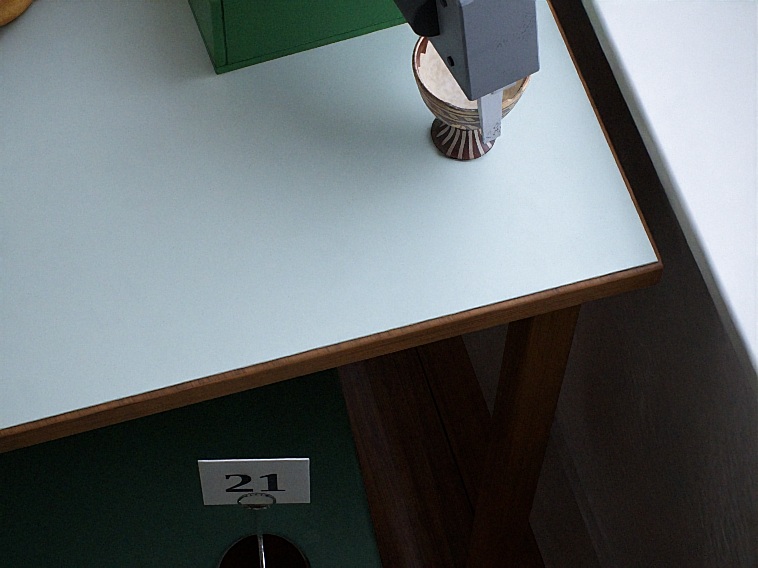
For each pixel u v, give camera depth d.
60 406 1.116
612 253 1.177
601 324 1.482
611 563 1.620
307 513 1.398
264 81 1.235
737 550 1.290
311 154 1.208
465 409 1.947
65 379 1.125
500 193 1.197
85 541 1.383
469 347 1.964
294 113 1.223
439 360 1.975
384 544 1.872
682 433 1.346
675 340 1.310
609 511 1.600
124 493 1.402
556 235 1.183
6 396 1.118
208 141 1.211
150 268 1.164
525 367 1.324
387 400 1.950
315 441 1.427
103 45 1.246
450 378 1.965
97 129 1.213
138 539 1.385
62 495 1.400
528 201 1.194
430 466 1.915
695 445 1.324
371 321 1.149
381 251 1.174
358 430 1.933
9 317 1.144
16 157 1.201
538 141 1.217
